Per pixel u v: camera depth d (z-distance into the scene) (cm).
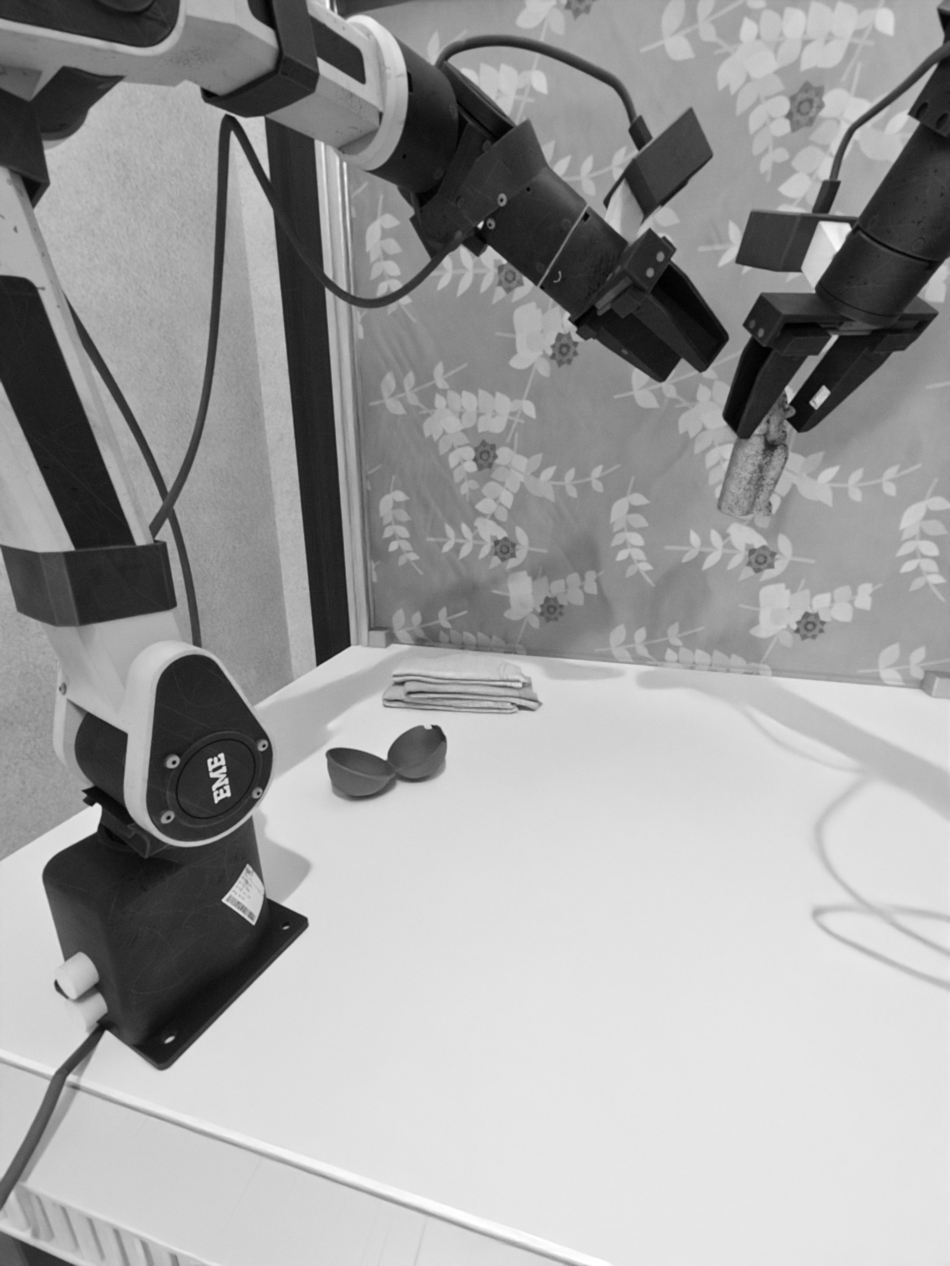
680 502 66.6
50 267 17.1
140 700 20.3
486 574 75.7
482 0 56.9
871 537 62.5
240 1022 24.8
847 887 33.3
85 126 59.8
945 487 59.3
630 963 28.0
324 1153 20.0
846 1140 20.5
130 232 66.2
